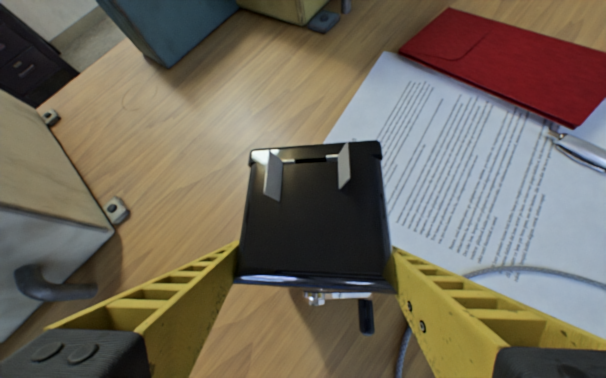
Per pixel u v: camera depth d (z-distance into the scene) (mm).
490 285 169
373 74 278
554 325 51
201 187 264
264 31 364
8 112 307
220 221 240
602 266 160
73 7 2318
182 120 319
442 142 223
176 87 353
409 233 195
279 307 194
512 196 190
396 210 206
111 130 344
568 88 203
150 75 383
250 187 119
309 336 180
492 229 183
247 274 101
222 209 245
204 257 96
